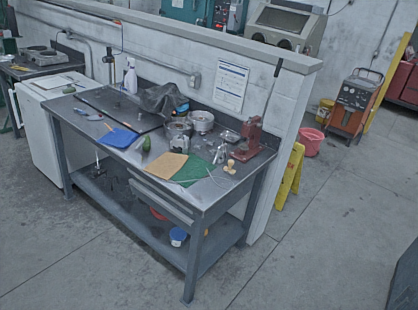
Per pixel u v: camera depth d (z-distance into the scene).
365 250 2.325
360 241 2.405
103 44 2.394
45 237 2.039
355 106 3.558
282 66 1.508
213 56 1.766
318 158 3.483
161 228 1.983
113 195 2.190
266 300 1.859
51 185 2.500
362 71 3.948
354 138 4.097
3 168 2.598
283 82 1.552
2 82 2.671
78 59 2.709
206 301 1.806
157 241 1.885
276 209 2.622
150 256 2.036
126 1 4.593
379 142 4.103
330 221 2.573
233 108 1.819
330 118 3.891
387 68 3.740
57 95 2.089
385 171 3.435
